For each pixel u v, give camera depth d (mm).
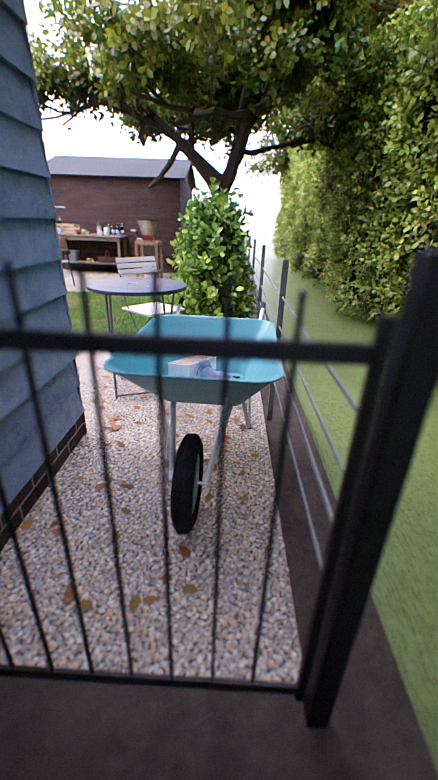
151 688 938
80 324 4061
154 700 914
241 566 1272
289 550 1352
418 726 884
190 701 915
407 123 3494
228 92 4995
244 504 1555
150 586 1191
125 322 4218
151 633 1055
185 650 1016
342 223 5111
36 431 1512
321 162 6451
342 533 616
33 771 790
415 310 447
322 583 672
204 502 1558
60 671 844
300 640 1059
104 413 2247
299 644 1040
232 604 1143
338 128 5464
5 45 1186
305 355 486
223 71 3140
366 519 581
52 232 1562
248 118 4407
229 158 5346
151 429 2092
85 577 1213
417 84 3169
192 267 3142
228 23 2807
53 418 1652
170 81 3684
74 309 4750
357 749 841
